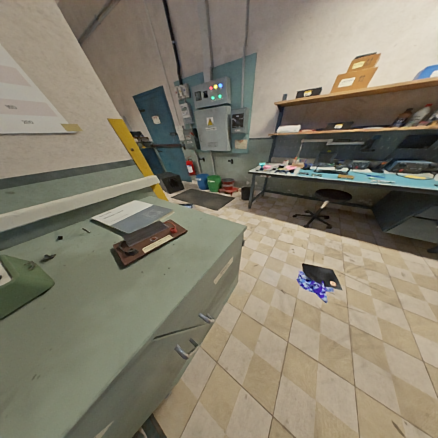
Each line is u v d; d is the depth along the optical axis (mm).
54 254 274
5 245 300
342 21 919
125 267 241
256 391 585
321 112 1285
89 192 369
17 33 218
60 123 288
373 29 886
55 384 128
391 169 1158
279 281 1011
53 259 266
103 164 380
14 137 254
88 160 351
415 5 778
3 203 275
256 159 1974
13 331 166
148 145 3076
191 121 2001
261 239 1418
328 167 1439
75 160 332
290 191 2072
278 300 897
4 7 203
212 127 1810
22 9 214
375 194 1541
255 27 1121
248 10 1070
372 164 1331
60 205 324
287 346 704
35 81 248
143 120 2579
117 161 404
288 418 527
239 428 514
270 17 1050
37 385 128
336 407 543
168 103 2043
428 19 786
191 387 603
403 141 1133
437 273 1010
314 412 536
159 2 1303
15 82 232
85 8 1674
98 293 202
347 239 1361
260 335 747
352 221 1620
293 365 646
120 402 174
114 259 259
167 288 204
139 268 238
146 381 223
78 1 1657
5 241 298
